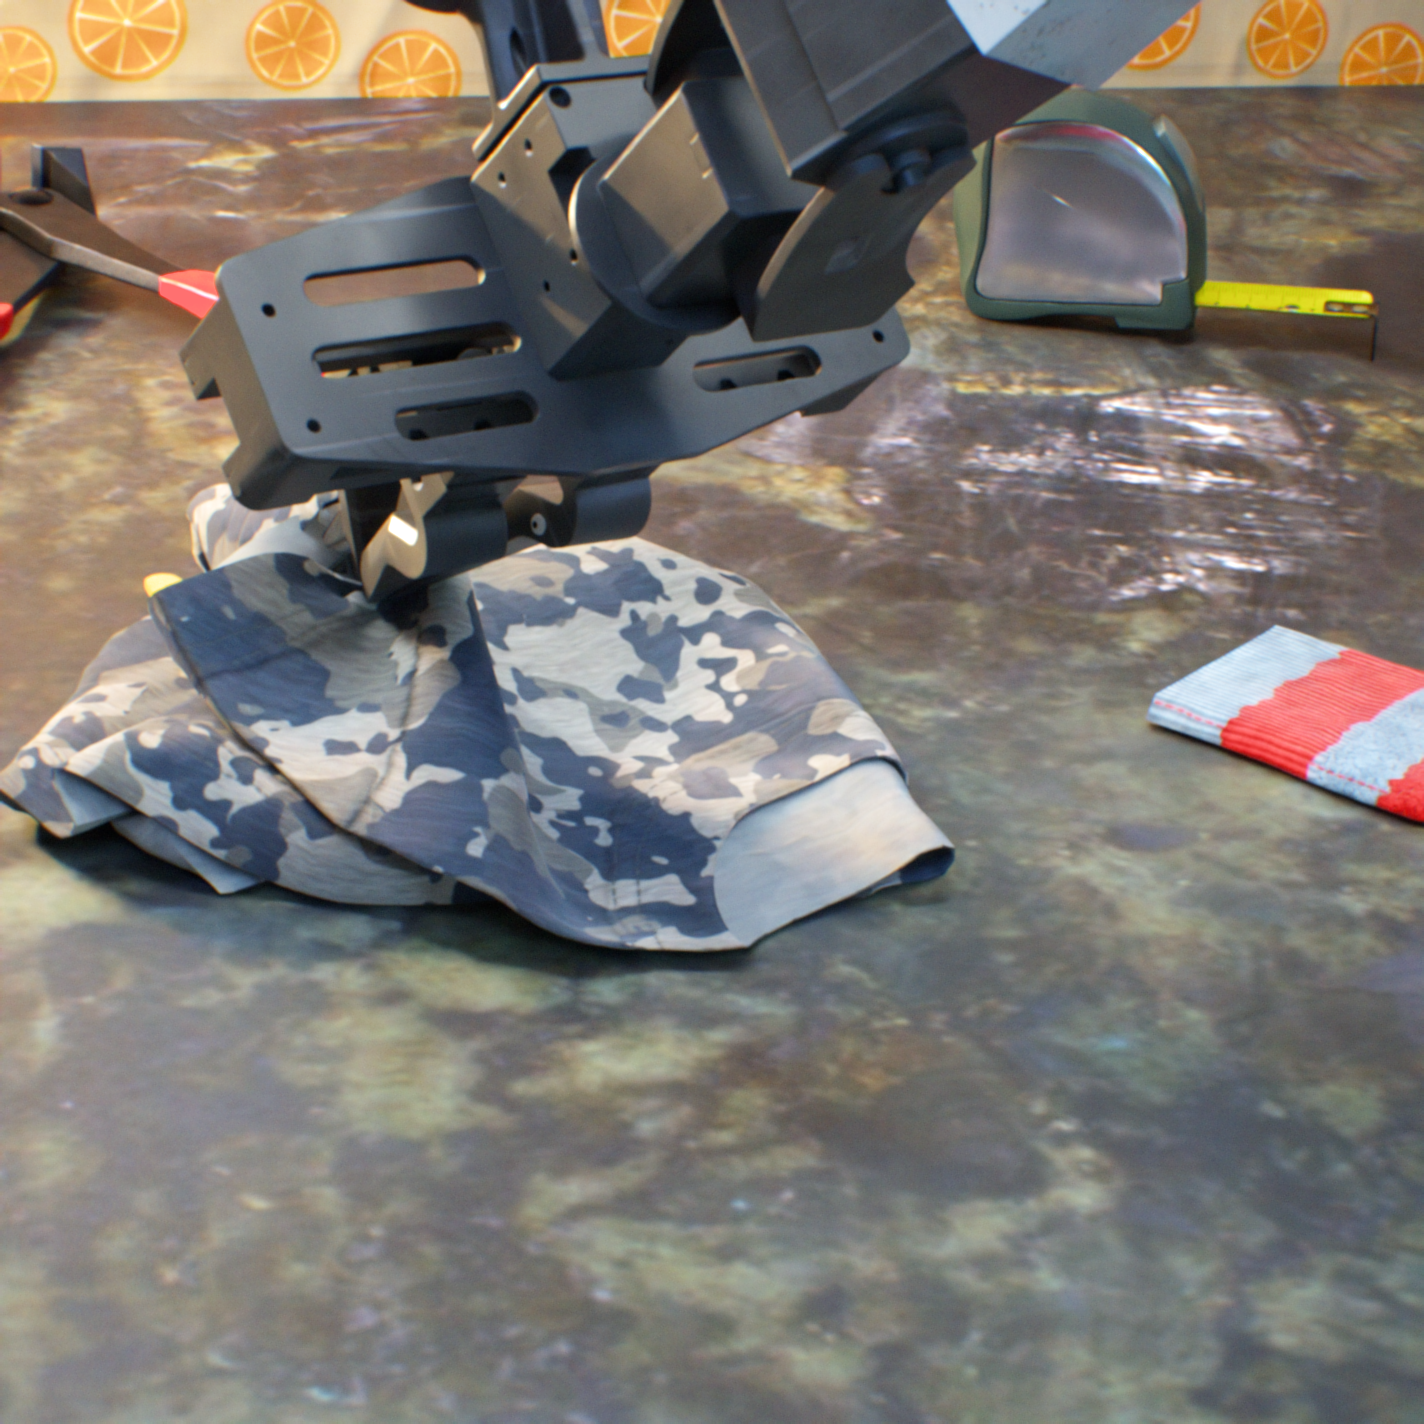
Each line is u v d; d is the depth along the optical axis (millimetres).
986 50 576
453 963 725
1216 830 802
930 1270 636
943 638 889
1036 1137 679
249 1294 616
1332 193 1265
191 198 1173
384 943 730
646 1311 619
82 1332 602
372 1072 684
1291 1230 655
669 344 689
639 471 730
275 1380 594
